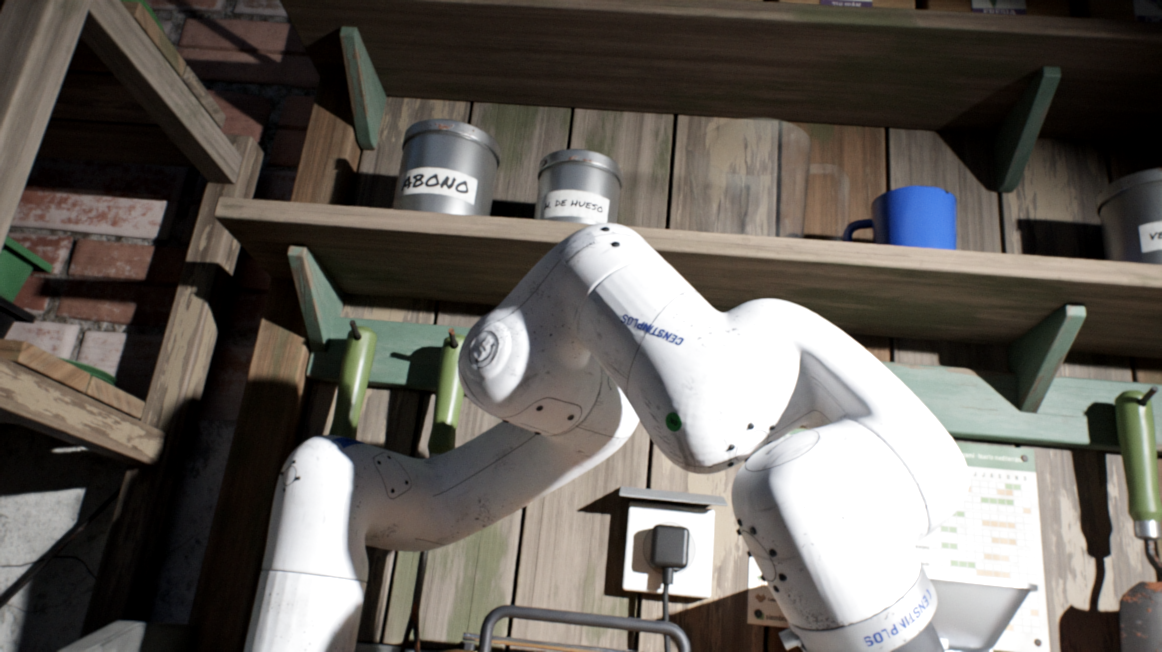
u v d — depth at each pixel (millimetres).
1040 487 866
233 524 854
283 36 1151
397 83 1030
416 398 926
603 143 1024
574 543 866
